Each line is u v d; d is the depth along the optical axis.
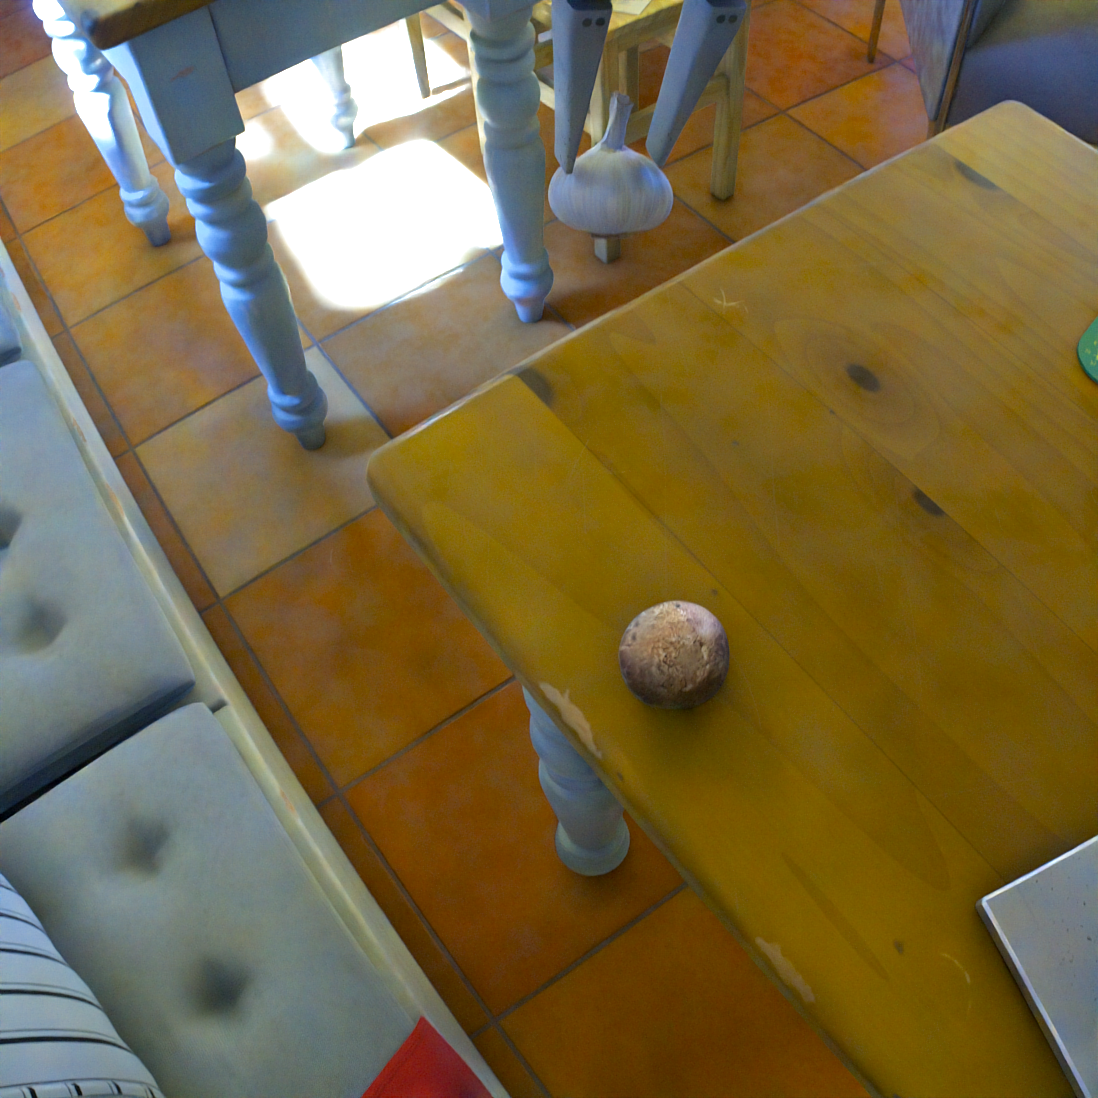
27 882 0.653
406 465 0.531
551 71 1.987
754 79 1.952
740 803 0.431
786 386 0.549
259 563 1.398
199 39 0.916
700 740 0.447
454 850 1.181
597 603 0.484
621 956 1.109
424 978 1.059
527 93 1.237
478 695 1.284
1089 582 0.479
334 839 1.170
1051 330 0.566
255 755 0.766
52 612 0.774
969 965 0.389
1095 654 0.458
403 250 1.715
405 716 1.273
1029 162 0.649
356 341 1.608
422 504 0.518
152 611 0.783
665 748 0.445
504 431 0.540
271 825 0.689
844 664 0.463
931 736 0.442
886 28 2.056
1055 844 0.413
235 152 1.073
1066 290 0.583
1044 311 0.574
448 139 1.877
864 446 0.526
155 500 1.463
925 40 1.386
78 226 1.811
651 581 0.489
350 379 1.567
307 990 0.615
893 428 0.532
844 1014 0.383
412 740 1.256
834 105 1.901
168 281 1.710
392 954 0.898
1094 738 0.437
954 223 0.616
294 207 1.794
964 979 0.386
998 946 0.388
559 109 0.467
